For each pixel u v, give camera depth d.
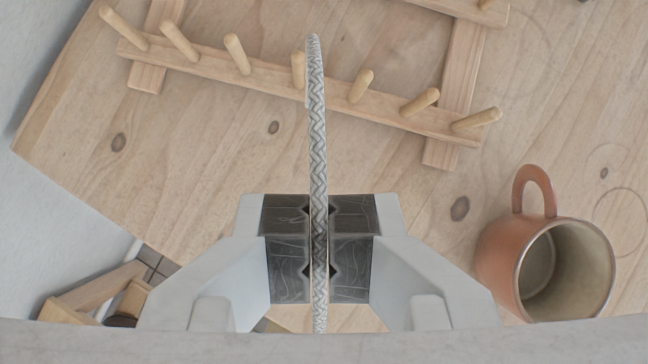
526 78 0.417
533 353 0.056
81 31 0.394
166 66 0.380
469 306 0.074
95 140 0.395
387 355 0.057
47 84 0.392
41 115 0.392
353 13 0.408
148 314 0.072
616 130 0.422
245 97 0.403
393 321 0.093
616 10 0.423
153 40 0.373
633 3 0.425
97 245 0.837
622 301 0.422
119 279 0.942
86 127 0.395
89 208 0.709
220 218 0.401
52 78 0.393
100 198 0.395
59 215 0.613
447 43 0.413
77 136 0.394
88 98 0.395
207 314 0.072
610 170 0.422
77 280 0.824
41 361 0.053
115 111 0.396
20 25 0.342
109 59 0.396
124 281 0.954
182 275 0.080
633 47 0.424
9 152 0.423
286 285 0.098
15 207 0.486
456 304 0.075
